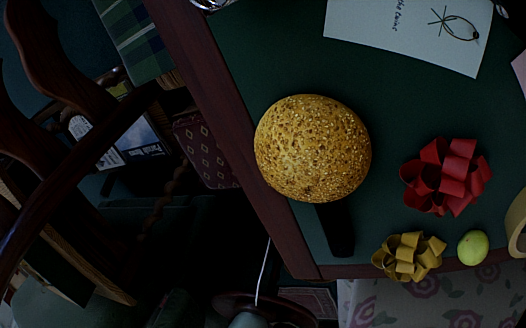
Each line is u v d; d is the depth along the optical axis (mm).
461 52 120
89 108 375
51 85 327
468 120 144
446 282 399
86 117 375
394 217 216
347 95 161
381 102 157
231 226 1173
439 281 406
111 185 1449
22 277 1967
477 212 187
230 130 201
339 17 131
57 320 647
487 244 179
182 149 820
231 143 209
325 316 2122
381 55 139
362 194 209
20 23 265
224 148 214
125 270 640
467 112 141
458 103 140
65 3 875
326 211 211
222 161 802
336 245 235
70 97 352
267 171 173
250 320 725
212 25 153
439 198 161
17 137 281
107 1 334
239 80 174
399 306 395
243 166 222
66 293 501
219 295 784
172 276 866
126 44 371
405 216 212
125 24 352
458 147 144
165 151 932
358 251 258
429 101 146
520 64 104
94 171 1127
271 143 161
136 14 341
